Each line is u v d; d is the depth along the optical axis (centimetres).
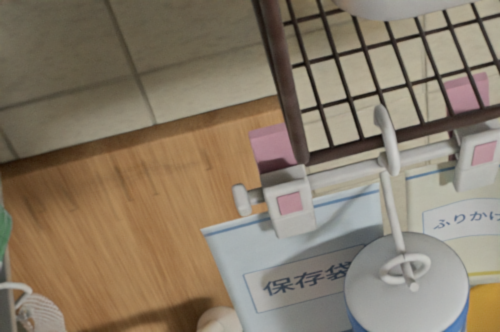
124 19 82.3
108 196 96.4
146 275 107.0
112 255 103.2
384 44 46.0
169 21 83.6
